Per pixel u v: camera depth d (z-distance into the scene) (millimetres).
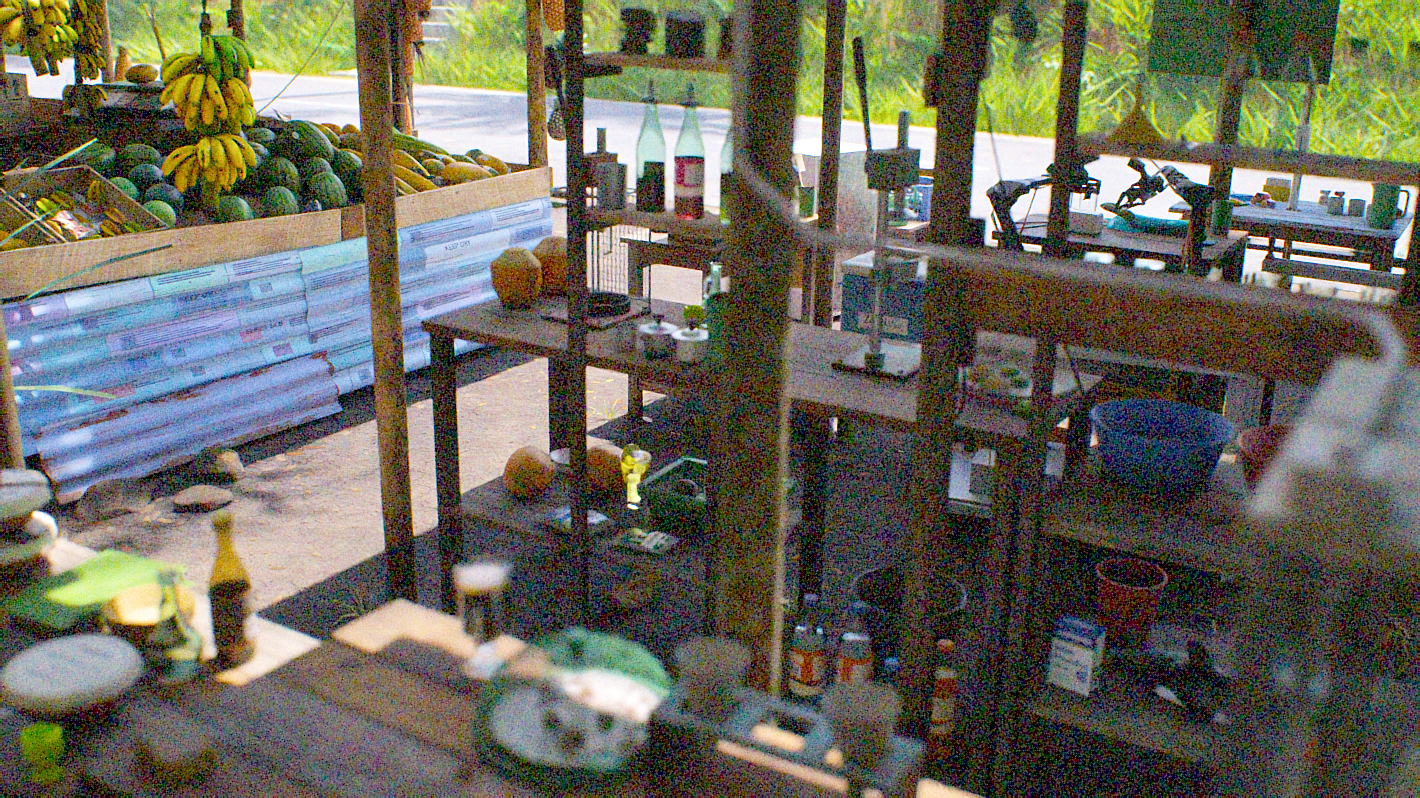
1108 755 3195
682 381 3172
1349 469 836
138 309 4701
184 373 4887
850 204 6885
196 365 4924
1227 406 5749
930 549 2818
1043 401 2671
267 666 2062
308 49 21081
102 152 5288
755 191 1534
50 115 5926
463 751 1641
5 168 5877
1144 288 1319
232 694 1753
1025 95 13881
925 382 2720
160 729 1607
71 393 4505
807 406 3006
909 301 4958
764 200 1530
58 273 4452
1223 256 4417
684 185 3083
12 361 4327
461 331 3512
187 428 4871
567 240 3208
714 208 9575
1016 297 2599
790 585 4047
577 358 3283
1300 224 5948
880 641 3344
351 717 1708
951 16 2500
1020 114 14116
